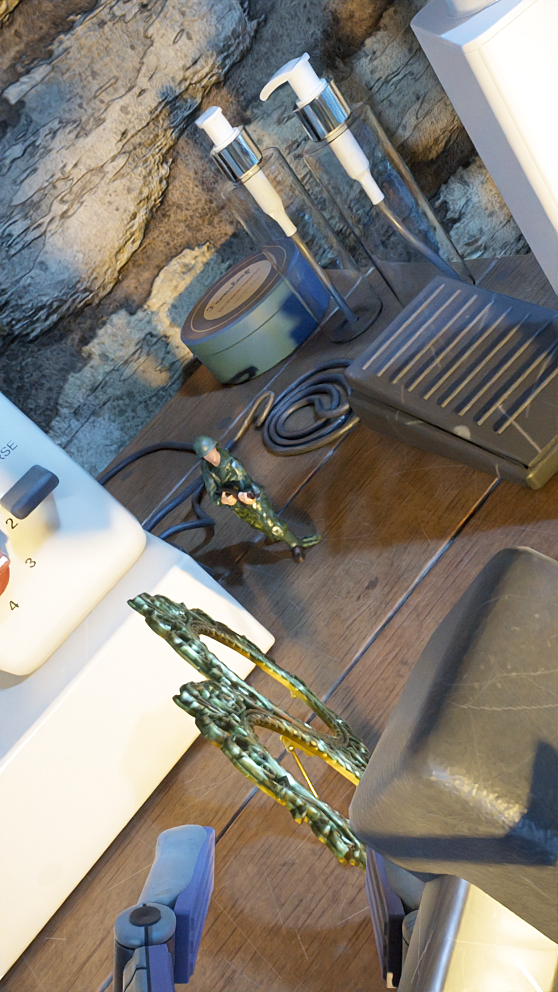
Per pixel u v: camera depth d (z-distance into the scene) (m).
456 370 0.445
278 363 0.679
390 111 0.901
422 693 0.071
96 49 0.740
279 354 0.673
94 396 0.787
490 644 0.069
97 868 0.410
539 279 0.526
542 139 0.261
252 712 0.280
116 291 0.808
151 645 0.399
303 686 0.369
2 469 0.378
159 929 0.173
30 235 0.737
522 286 0.532
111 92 0.752
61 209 0.747
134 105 0.762
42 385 0.783
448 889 0.074
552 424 0.396
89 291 0.784
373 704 0.372
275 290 0.653
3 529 0.383
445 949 0.074
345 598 0.432
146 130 0.770
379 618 0.406
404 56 0.889
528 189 0.282
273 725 0.288
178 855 0.200
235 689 0.286
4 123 0.719
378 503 0.470
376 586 0.423
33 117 0.727
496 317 0.454
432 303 0.484
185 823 0.394
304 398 0.599
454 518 0.422
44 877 0.394
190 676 0.412
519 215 0.327
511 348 0.436
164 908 0.180
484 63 0.250
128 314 0.806
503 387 0.423
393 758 0.068
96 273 0.770
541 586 0.073
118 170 0.763
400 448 0.493
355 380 0.479
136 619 0.392
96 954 0.375
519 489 0.408
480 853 0.068
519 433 0.402
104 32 0.742
